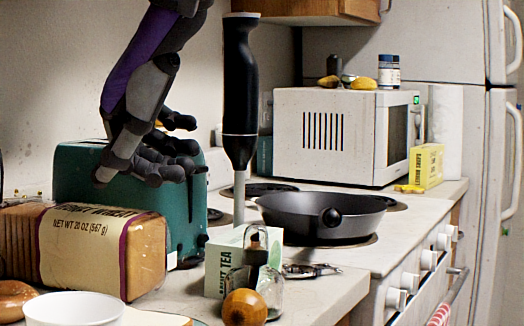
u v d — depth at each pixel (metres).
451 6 1.891
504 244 2.198
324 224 1.018
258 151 2.043
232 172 1.897
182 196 1.104
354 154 1.776
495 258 1.932
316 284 1.009
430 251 1.327
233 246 0.938
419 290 1.321
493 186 1.902
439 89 1.852
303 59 2.274
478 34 1.848
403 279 1.189
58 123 1.435
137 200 1.095
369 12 1.921
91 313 0.664
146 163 0.947
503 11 1.788
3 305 0.894
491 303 1.985
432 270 1.327
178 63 0.834
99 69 1.516
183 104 1.792
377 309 1.080
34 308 0.650
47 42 1.384
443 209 1.494
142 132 0.875
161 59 0.831
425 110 2.020
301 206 1.416
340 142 1.799
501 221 1.924
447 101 1.842
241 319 0.805
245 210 1.566
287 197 1.418
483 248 1.954
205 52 1.854
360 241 1.241
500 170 1.878
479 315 1.987
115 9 1.538
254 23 1.024
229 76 1.047
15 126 1.343
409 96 1.897
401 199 1.630
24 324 0.906
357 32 2.127
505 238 2.213
